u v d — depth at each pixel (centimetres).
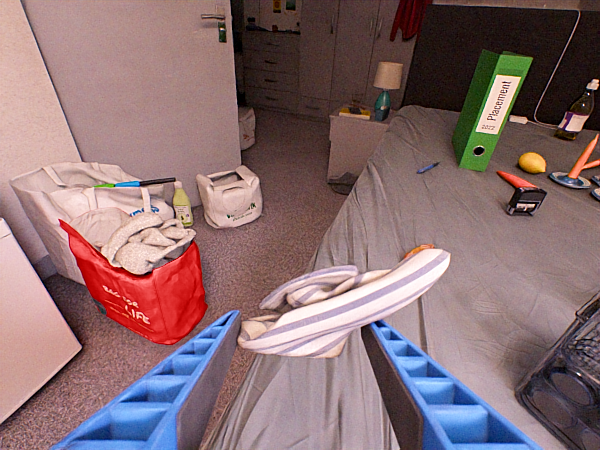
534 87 148.3
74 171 128.6
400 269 11.9
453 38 150.8
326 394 35.2
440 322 44.4
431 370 10.4
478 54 150.1
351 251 57.3
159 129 151.9
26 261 78.0
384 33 285.6
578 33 133.4
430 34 154.3
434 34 153.3
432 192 79.5
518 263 56.7
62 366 94.5
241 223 170.5
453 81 160.9
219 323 14.0
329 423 32.6
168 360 10.4
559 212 74.2
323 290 14.3
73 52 119.5
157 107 146.5
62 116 122.2
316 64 323.0
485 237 63.4
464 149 91.7
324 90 333.6
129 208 128.2
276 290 14.5
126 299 97.3
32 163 116.6
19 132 110.3
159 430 7.1
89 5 115.8
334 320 12.1
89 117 132.7
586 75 139.1
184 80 147.8
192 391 8.8
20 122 109.8
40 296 83.4
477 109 87.1
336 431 31.9
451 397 9.3
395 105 313.7
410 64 292.4
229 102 166.3
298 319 12.6
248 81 377.3
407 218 68.1
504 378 37.6
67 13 113.4
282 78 358.9
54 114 119.4
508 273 54.2
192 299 107.7
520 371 38.5
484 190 81.5
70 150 128.3
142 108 143.0
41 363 87.8
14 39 102.6
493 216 69.9
